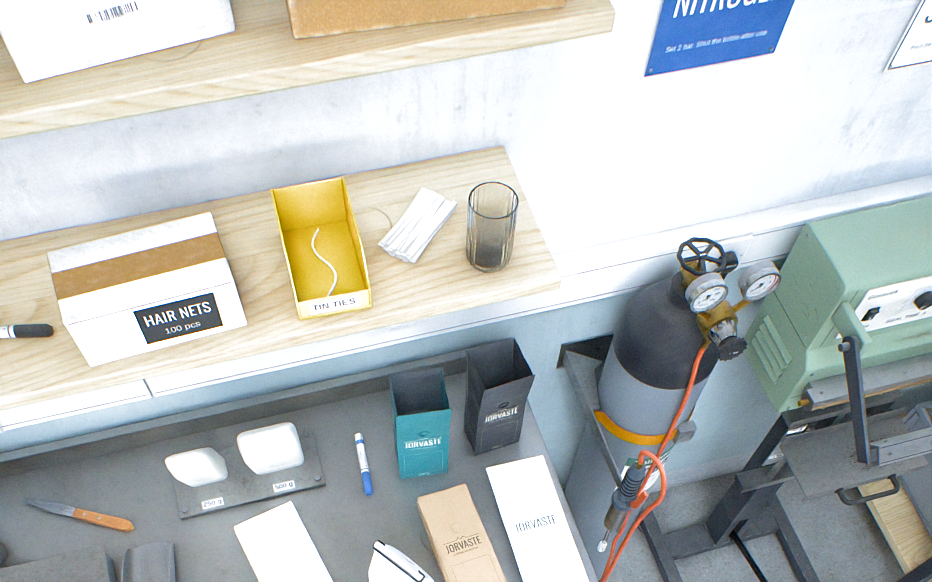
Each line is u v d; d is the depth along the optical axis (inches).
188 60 29.54
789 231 60.45
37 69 28.57
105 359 41.16
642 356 58.45
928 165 60.93
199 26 29.50
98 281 39.18
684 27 44.47
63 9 27.23
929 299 56.00
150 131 41.32
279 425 51.52
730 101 50.18
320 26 29.83
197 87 29.25
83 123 29.25
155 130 41.34
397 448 57.61
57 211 43.85
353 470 61.89
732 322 52.43
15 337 41.67
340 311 42.89
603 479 73.75
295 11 29.16
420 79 42.98
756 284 50.76
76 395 54.47
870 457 55.35
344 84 42.02
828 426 74.80
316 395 62.77
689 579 97.78
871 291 54.26
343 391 63.29
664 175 54.17
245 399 61.77
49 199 43.09
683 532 97.56
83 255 39.79
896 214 56.08
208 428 62.62
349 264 44.10
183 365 41.97
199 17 29.23
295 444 53.71
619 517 62.53
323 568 57.76
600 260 57.67
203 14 29.20
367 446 62.73
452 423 63.73
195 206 45.63
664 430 65.44
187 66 29.42
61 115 28.77
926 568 87.50
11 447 59.96
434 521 58.57
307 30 29.86
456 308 44.06
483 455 62.68
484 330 63.47
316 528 59.93
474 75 43.66
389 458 62.37
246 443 51.11
